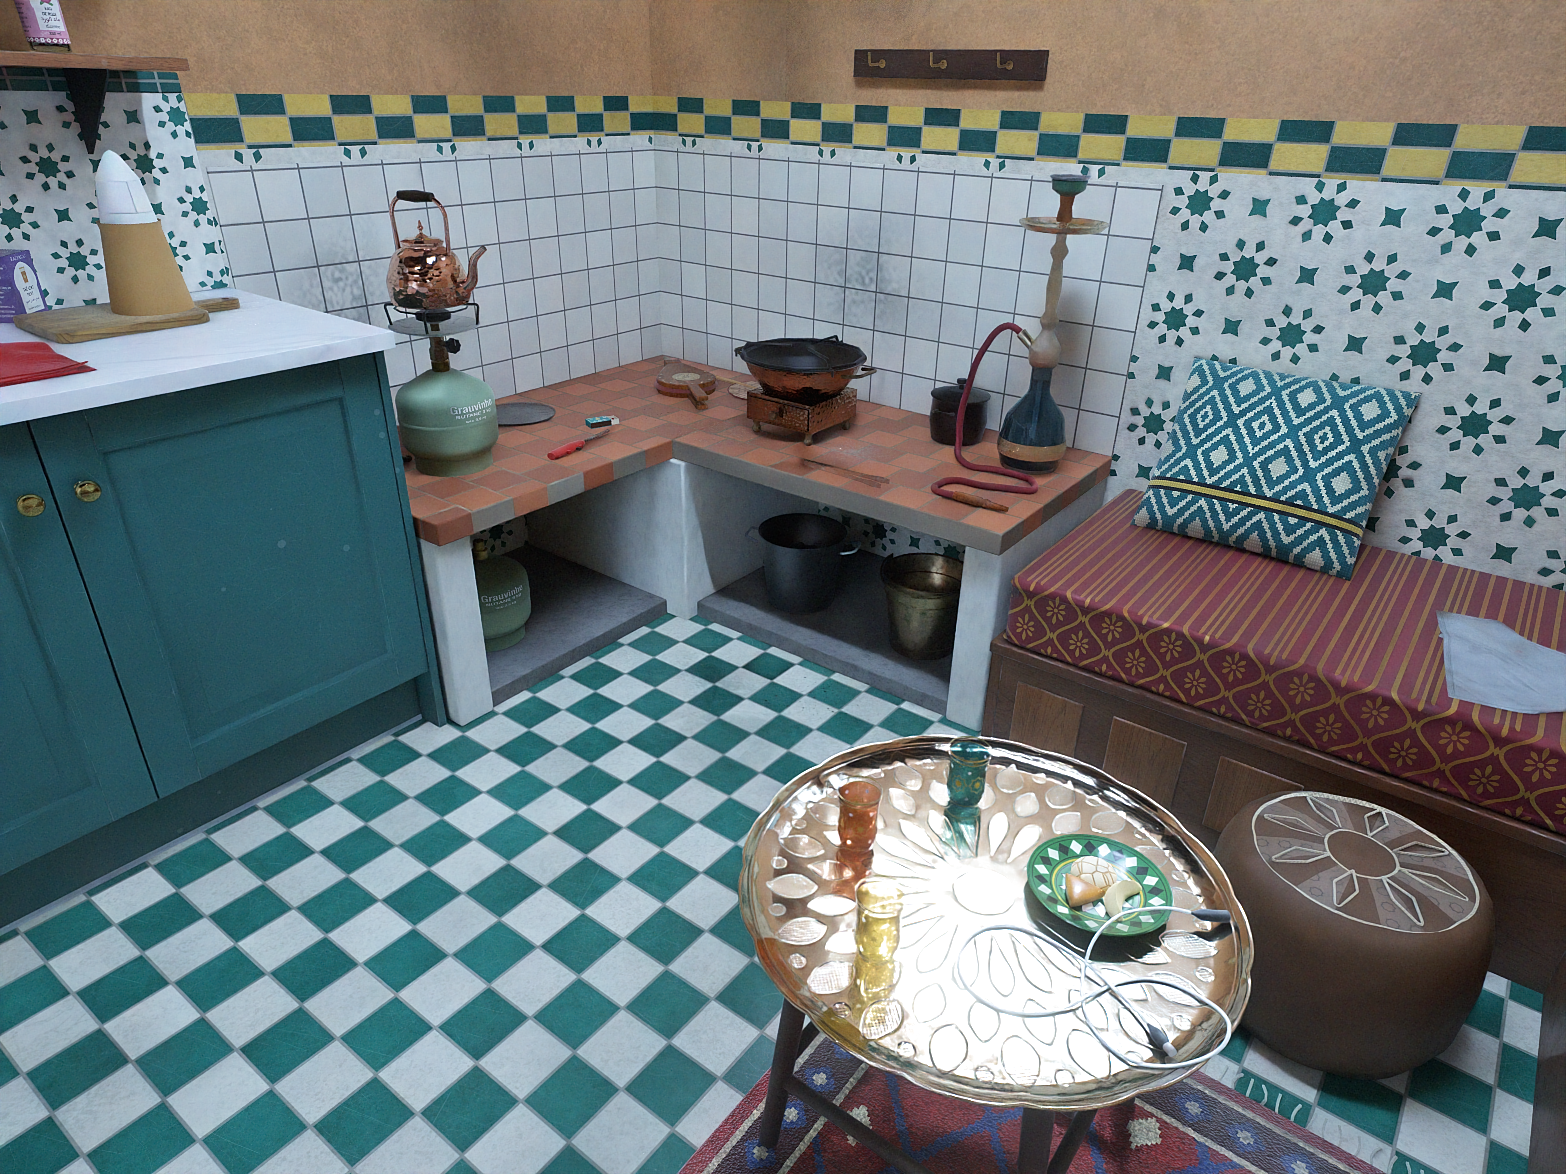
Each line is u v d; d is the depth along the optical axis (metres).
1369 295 1.990
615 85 2.759
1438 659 1.715
